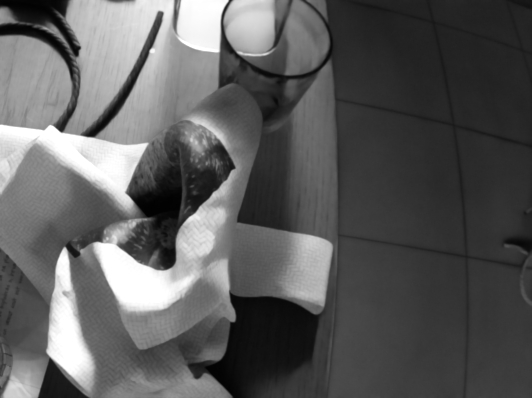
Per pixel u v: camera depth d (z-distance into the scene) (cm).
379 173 124.4
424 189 120.8
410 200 120.5
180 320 27.6
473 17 136.3
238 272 36.2
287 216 38.2
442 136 124.7
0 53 47.2
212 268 27.7
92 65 45.3
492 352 103.1
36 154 33.8
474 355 104.1
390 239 118.2
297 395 33.7
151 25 45.9
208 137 28.8
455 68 131.1
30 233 37.1
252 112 30.9
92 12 47.4
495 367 101.7
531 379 97.9
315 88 41.5
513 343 102.4
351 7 143.4
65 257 34.3
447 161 122.1
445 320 108.7
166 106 42.9
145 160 32.8
